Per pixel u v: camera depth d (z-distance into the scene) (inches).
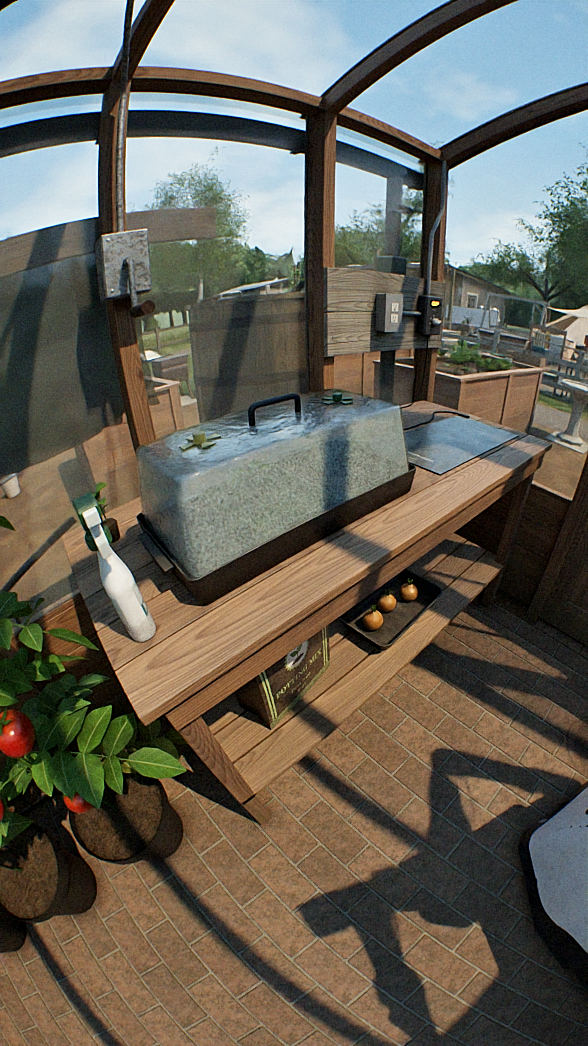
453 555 60.47
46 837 24.27
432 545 31.86
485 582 55.60
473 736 46.98
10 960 15.20
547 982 21.09
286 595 22.39
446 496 32.04
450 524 32.65
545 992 20.12
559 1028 15.79
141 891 28.90
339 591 23.56
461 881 32.43
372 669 43.65
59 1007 13.22
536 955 24.08
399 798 40.73
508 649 58.40
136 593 17.60
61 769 16.64
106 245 16.06
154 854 29.20
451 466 36.60
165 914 27.45
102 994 17.12
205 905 29.19
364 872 33.74
